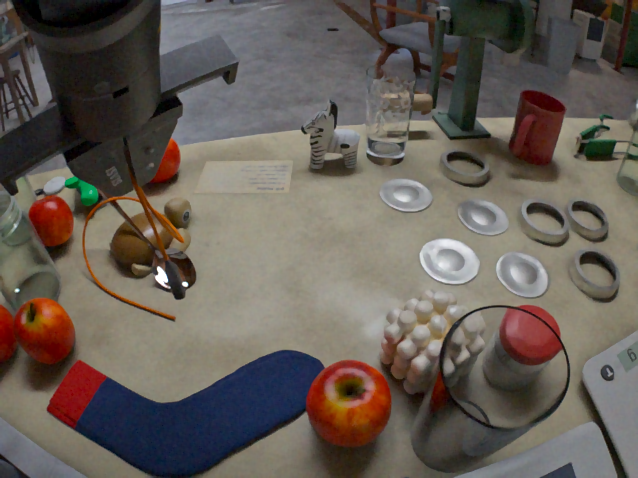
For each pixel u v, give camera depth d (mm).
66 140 178
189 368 348
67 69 130
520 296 397
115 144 202
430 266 433
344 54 3412
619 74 3761
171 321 387
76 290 413
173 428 296
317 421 270
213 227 487
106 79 143
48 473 240
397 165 575
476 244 457
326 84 2900
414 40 2344
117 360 350
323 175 559
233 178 559
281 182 549
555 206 483
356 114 2538
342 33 3932
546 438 276
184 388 332
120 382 332
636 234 457
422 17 2119
